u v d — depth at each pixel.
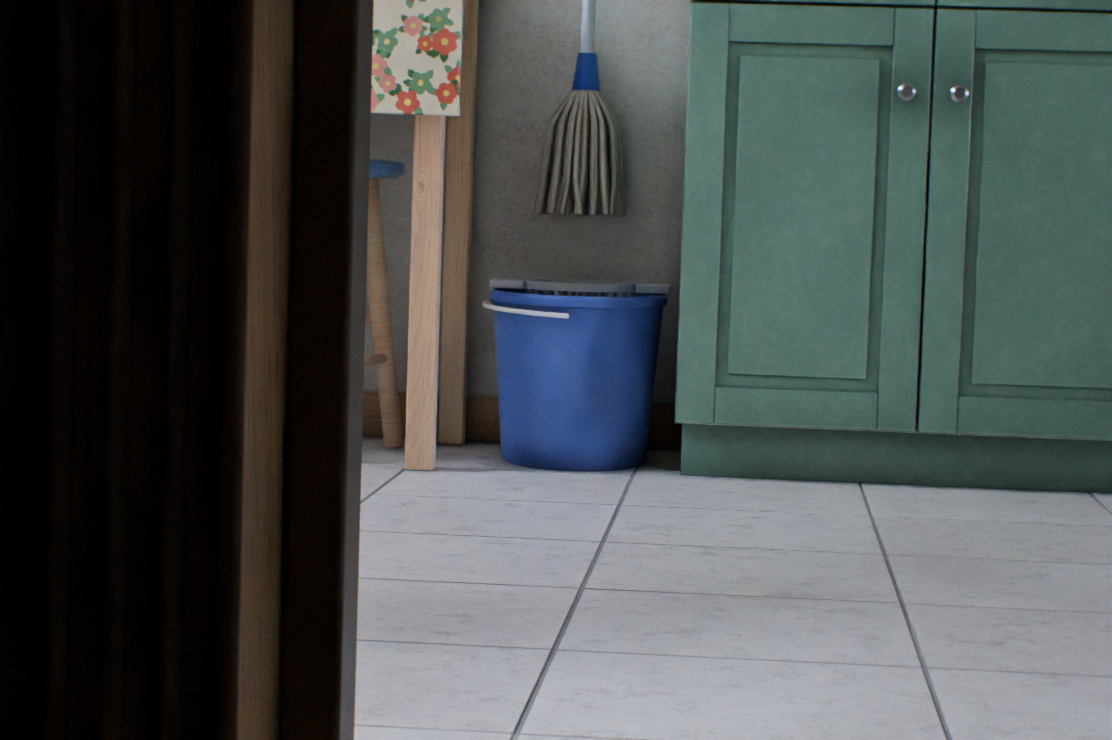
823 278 3.375
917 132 3.346
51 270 0.751
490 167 3.798
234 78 0.690
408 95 3.326
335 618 0.750
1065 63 3.328
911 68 3.340
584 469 3.472
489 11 3.780
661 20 3.758
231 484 0.698
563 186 3.668
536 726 1.813
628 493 3.233
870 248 3.366
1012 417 3.364
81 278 0.708
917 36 3.336
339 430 0.745
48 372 0.753
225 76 0.727
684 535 2.853
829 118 3.357
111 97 0.727
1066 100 3.328
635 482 3.358
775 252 3.378
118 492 0.702
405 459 3.414
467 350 3.783
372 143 3.811
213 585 0.738
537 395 3.463
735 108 3.371
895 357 3.372
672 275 3.786
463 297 3.747
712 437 3.453
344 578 0.751
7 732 0.739
